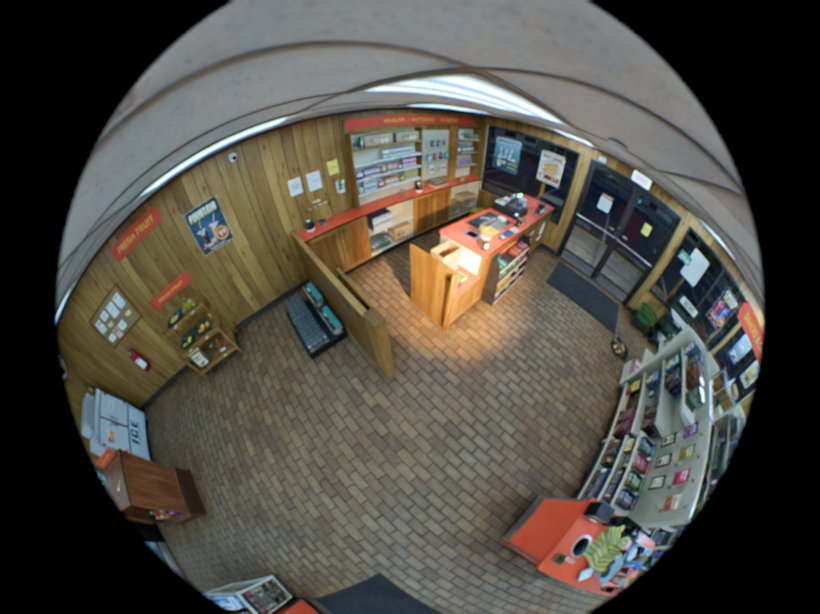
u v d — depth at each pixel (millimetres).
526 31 64
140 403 1327
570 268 3458
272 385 2123
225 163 1357
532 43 85
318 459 1644
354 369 2307
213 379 2067
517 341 2494
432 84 463
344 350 2461
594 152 1954
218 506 996
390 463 1665
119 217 382
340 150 2220
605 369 2102
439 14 67
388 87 516
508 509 1271
